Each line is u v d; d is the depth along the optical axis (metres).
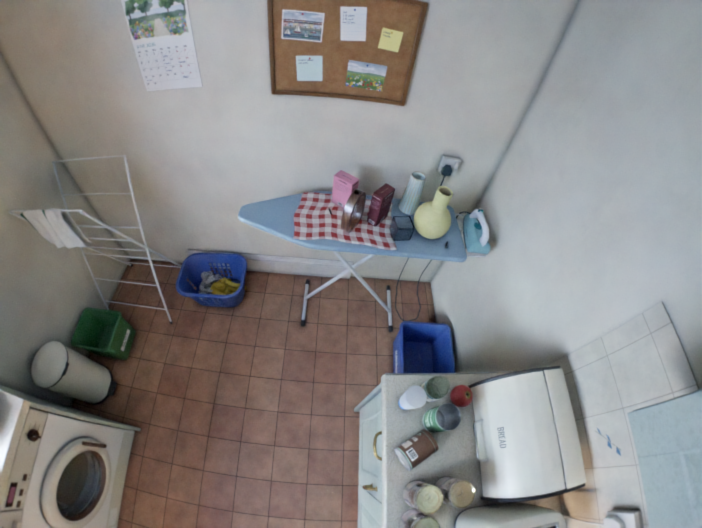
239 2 0.726
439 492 0.571
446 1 0.709
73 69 0.812
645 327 0.493
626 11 0.445
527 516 0.476
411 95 1.019
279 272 2.080
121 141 1.156
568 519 0.566
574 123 0.747
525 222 1.052
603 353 0.615
